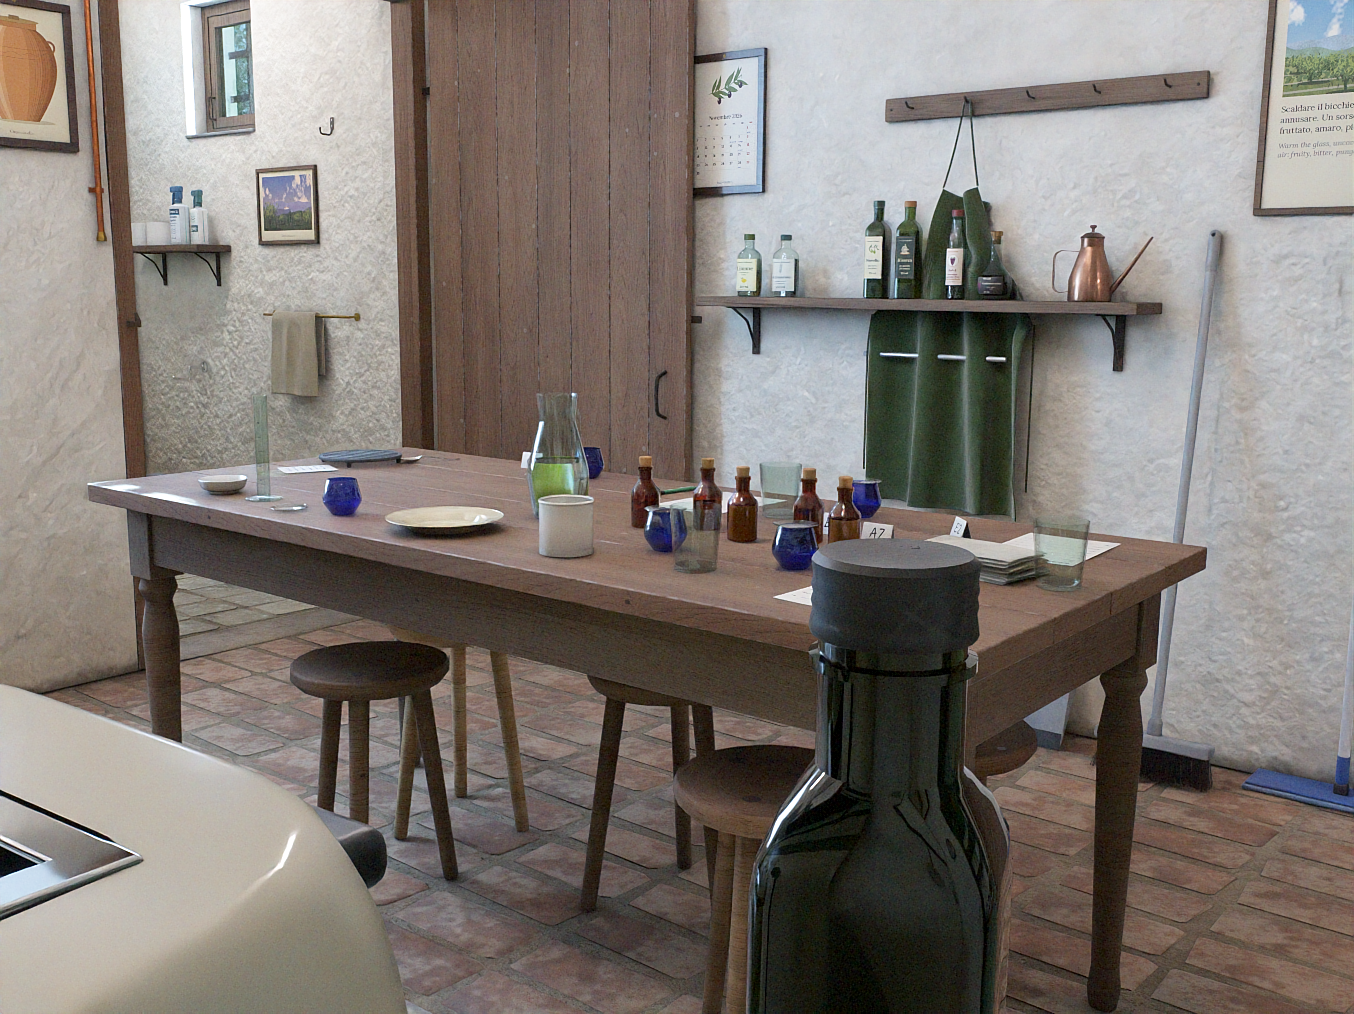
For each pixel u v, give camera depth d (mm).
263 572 2373
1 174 3529
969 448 3492
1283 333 3053
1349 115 2906
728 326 4031
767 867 2681
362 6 4886
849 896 1925
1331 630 3069
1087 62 3255
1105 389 3329
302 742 3392
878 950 2350
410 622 2132
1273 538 3123
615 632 1853
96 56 3693
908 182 3596
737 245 3974
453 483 2651
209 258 5698
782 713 1689
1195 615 3260
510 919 2452
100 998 122
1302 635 3110
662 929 2425
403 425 4803
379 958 161
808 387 3879
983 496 3486
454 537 2089
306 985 143
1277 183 3013
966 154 3482
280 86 5246
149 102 5836
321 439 5365
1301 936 2411
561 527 1934
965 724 1567
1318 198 2965
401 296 4722
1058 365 3398
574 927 2429
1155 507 3288
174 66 5683
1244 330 3105
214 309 5722
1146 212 3212
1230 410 3147
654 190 3996
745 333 3995
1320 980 2258
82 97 3675
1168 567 1927
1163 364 3232
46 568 3739
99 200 3719
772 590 1745
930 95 3503
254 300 5532
